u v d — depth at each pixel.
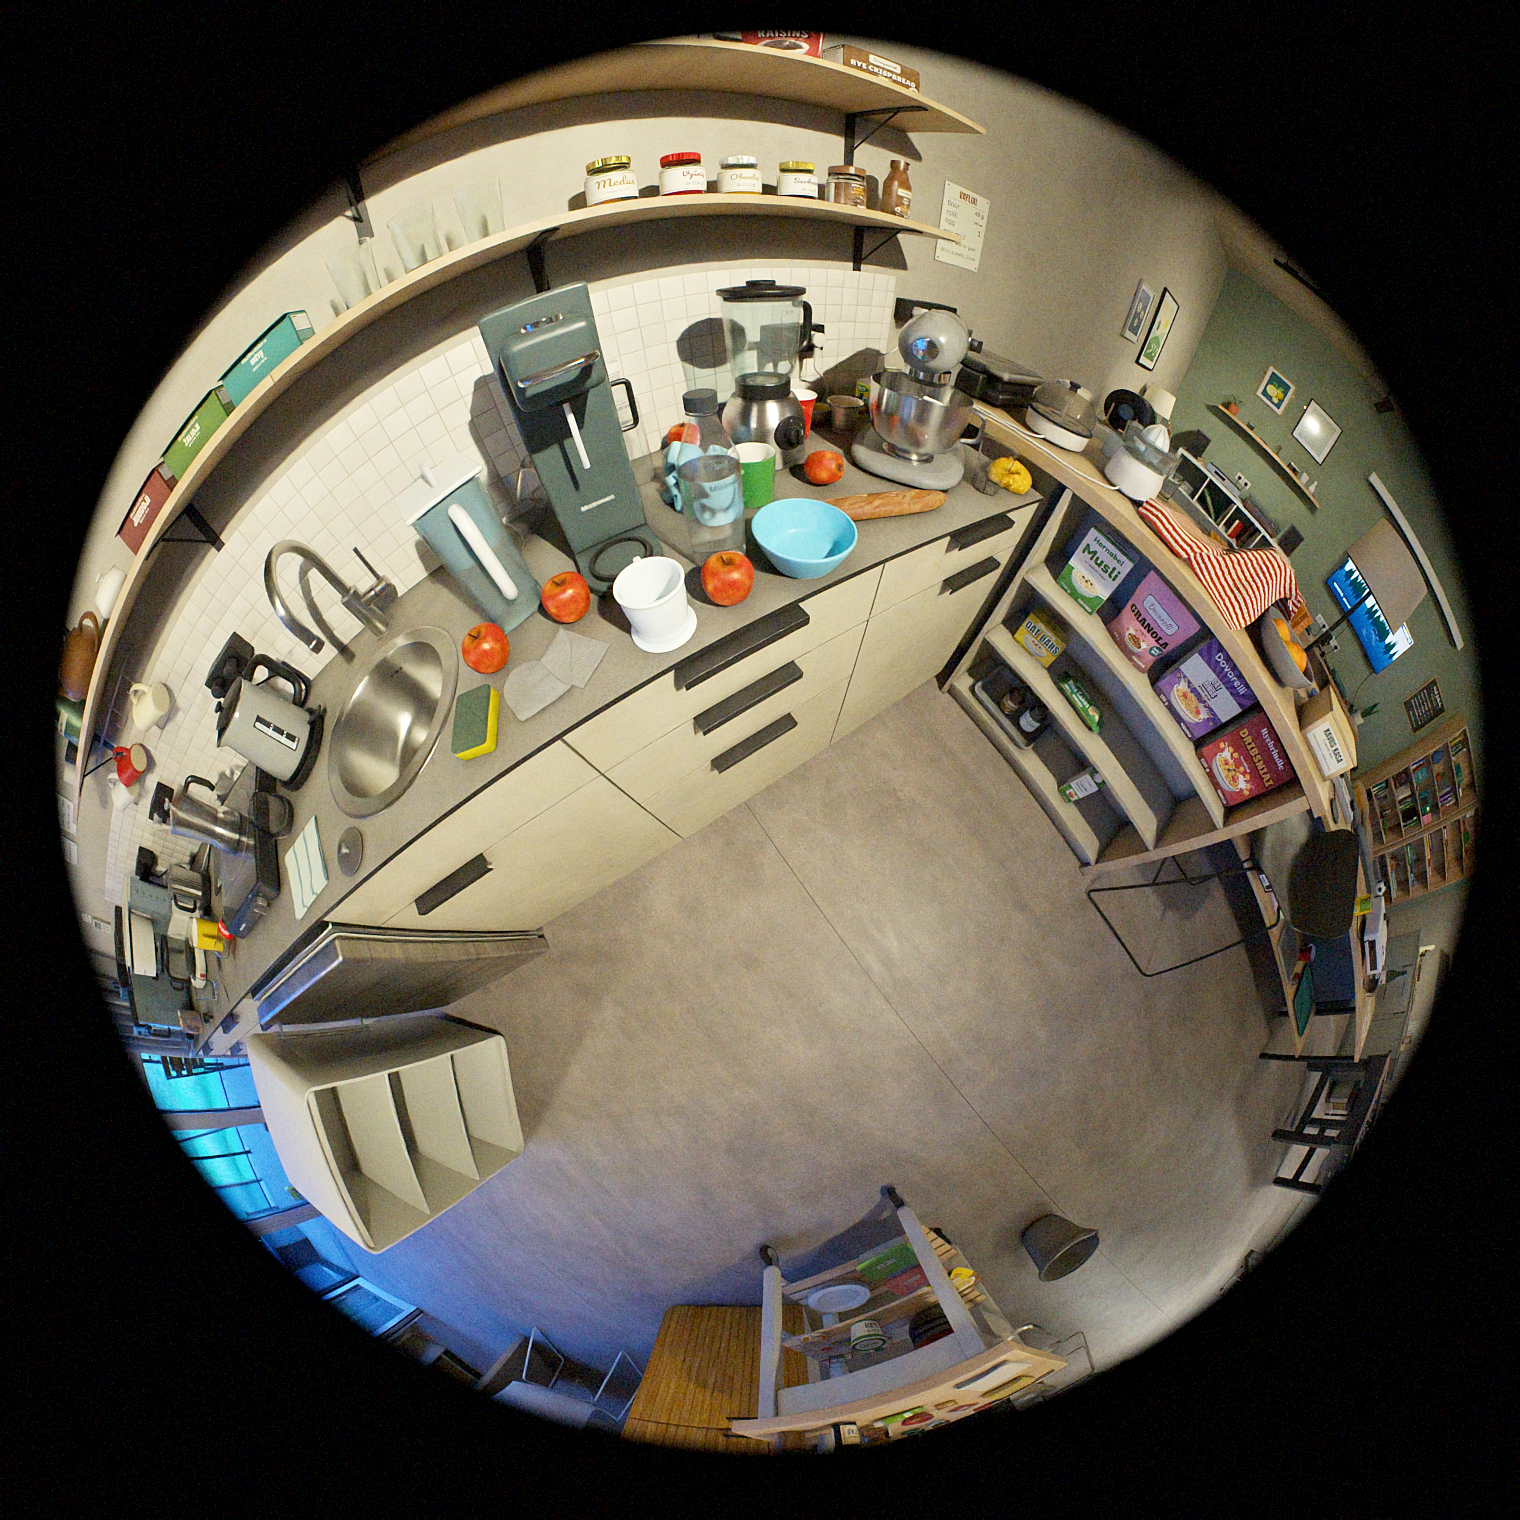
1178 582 0.509
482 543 0.356
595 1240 0.625
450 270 0.147
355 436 0.294
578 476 0.449
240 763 0.424
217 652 0.265
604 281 0.346
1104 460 0.662
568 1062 0.982
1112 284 0.502
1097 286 0.530
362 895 0.402
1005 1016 1.032
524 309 0.209
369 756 0.539
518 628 0.535
